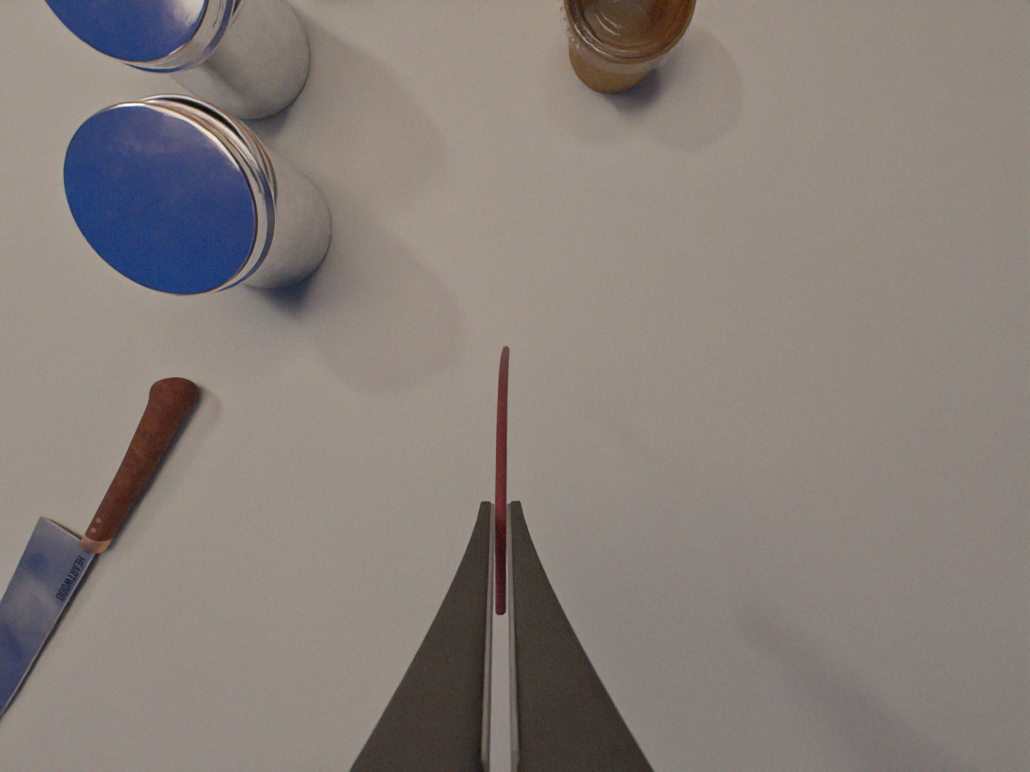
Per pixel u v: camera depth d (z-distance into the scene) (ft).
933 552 1.278
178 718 1.254
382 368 1.202
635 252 1.198
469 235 1.184
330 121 1.156
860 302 1.223
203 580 1.229
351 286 1.185
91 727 1.250
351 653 1.255
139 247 0.831
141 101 0.760
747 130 1.184
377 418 1.211
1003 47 1.187
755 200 1.197
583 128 1.173
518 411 1.220
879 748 1.315
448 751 0.320
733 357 1.225
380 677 1.261
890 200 1.206
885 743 1.315
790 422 1.241
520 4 1.148
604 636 1.270
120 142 0.775
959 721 1.316
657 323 1.213
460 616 0.428
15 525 1.206
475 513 1.236
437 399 1.212
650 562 1.259
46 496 1.203
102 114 0.760
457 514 1.235
